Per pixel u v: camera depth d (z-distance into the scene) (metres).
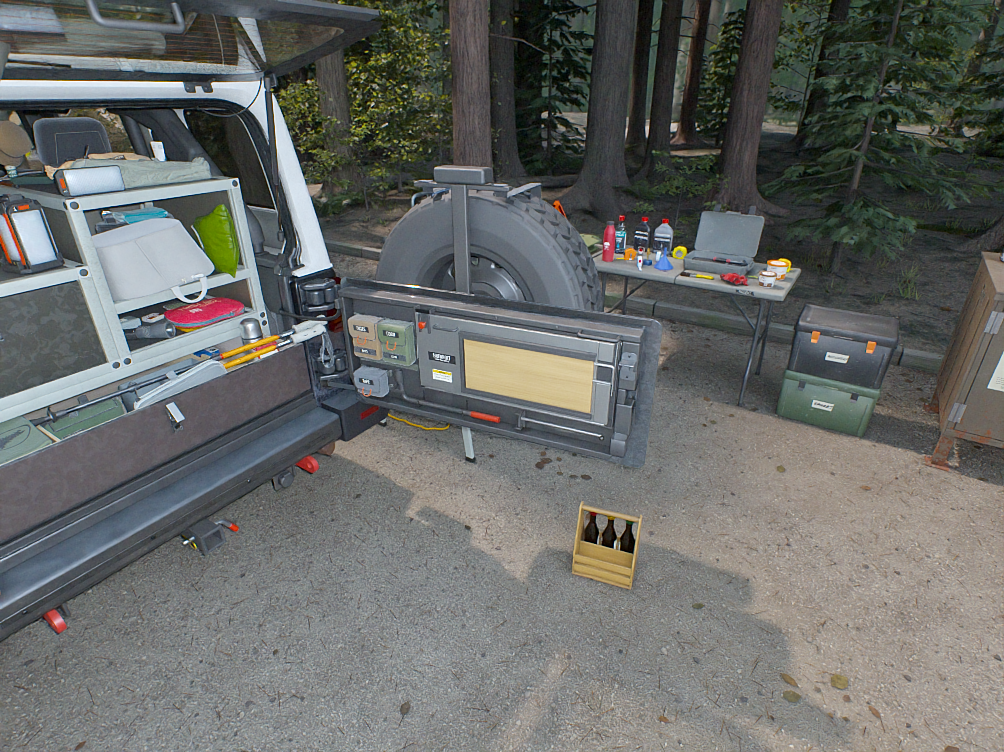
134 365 1.739
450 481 2.787
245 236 1.941
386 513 2.573
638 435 1.724
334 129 8.980
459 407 1.937
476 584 2.201
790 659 1.900
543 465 2.893
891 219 5.020
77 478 1.458
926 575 2.224
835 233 5.128
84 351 1.617
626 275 3.487
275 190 1.920
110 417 1.713
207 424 1.729
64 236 1.620
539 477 2.810
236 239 1.897
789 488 2.717
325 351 2.177
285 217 1.962
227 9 1.136
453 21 6.570
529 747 1.652
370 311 1.920
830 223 5.137
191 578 2.241
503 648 1.947
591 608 2.094
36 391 1.541
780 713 1.736
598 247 4.441
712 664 1.886
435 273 1.918
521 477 2.811
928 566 2.266
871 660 1.893
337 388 2.300
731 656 1.912
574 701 1.775
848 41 5.041
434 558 2.326
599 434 1.707
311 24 1.328
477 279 1.925
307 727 1.709
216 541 1.870
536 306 1.679
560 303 1.712
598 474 2.828
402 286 1.852
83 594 2.173
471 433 3.173
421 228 1.804
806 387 3.170
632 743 1.660
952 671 1.857
